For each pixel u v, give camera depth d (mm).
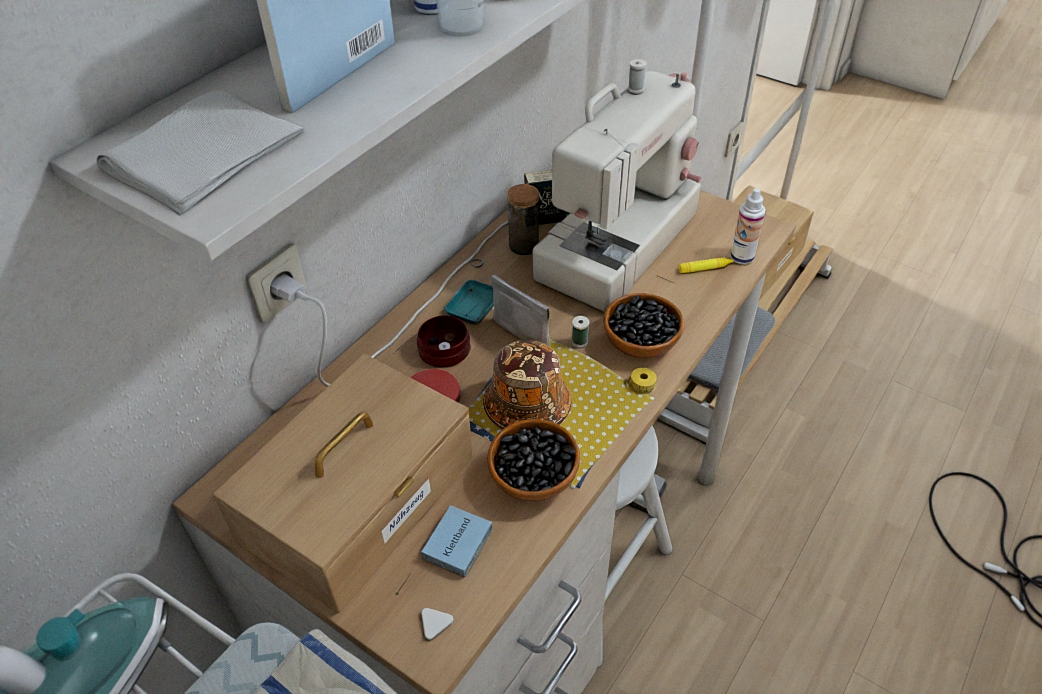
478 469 1146
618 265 1314
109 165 770
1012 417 2141
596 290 1318
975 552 1880
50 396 893
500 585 1028
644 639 1757
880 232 2657
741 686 1686
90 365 920
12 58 720
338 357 1293
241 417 1167
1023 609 1776
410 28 954
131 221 889
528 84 1432
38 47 735
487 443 1176
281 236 1087
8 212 773
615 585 1843
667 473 2043
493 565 1047
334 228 1168
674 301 1366
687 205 1445
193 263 983
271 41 783
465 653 970
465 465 1144
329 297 1221
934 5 3019
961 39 3035
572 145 1224
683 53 1928
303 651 804
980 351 2300
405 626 993
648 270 1419
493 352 1295
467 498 1115
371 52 901
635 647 1746
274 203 742
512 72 1377
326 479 1009
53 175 795
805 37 3128
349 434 1055
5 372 837
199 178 747
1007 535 1908
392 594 1022
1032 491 1988
